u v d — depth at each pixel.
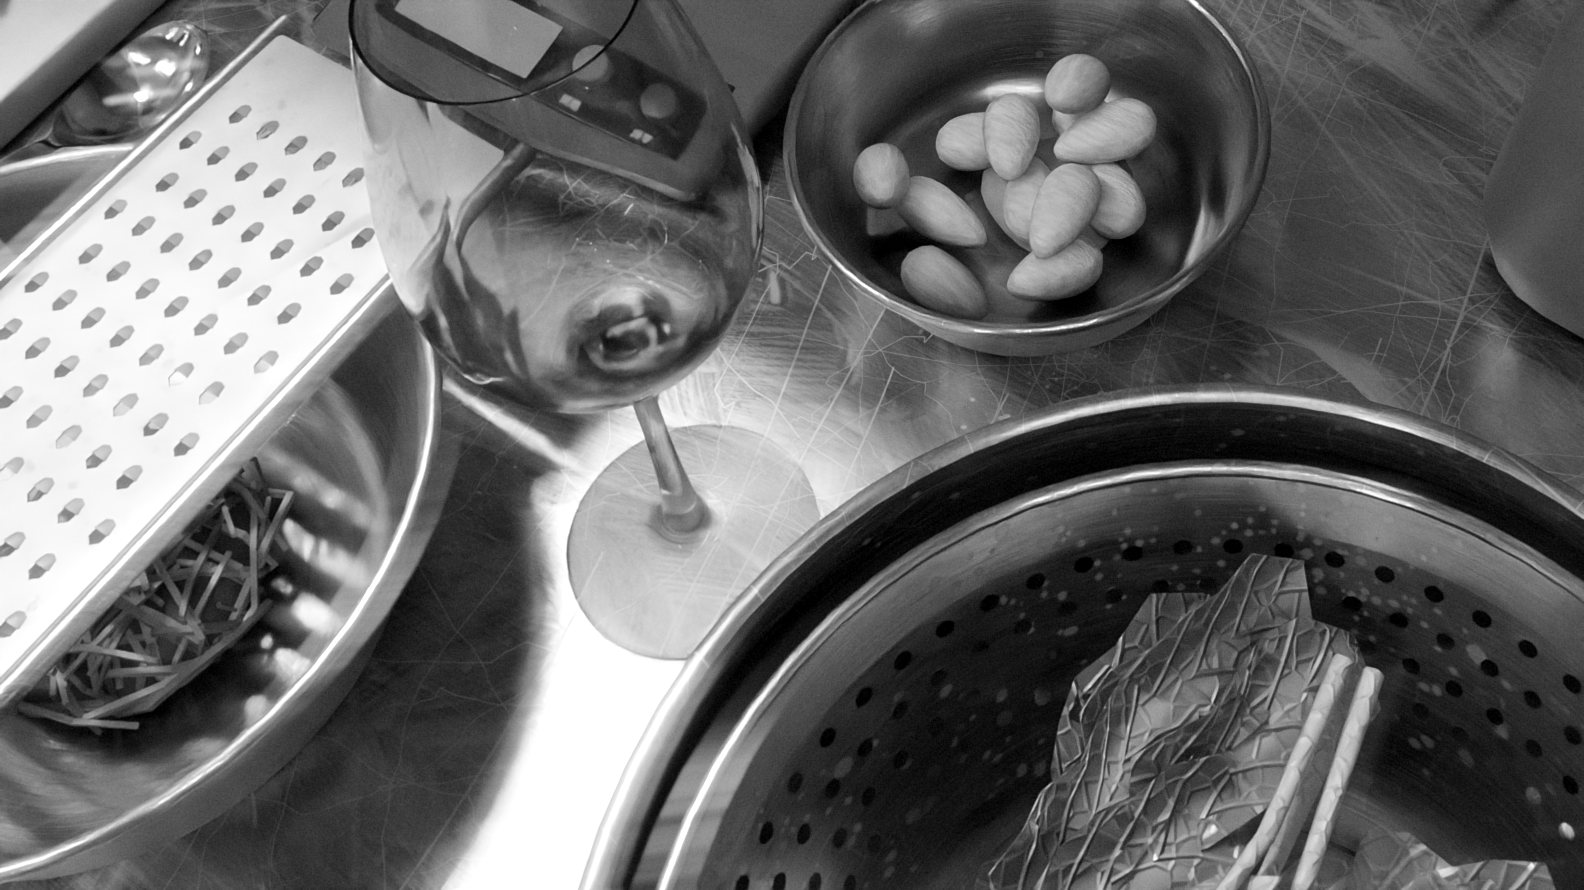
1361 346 0.600
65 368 0.605
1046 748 0.508
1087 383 0.596
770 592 0.452
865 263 0.613
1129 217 0.613
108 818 0.523
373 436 0.588
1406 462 0.480
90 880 0.515
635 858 0.429
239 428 0.511
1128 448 0.491
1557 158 0.549
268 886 0.512
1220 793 0.462
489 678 0.545
